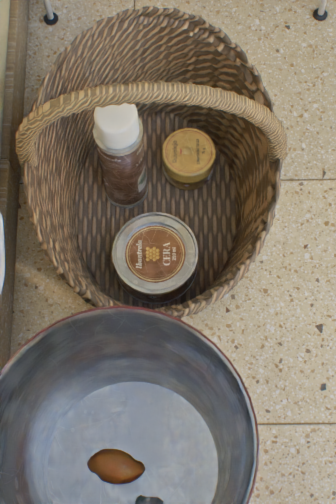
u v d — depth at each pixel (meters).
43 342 0.818
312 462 1.028
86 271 1.074
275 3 1.248
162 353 0.919
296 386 1.059
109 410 1.048
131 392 1.055
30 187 0.958
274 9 1.244
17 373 0.820
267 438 1.038
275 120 0.892
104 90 0.835
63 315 1.094
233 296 1.099
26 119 0.895
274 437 1.038
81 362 0.933
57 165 1.067
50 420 0.997
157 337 0.871
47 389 0.925
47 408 0.963
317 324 1.085
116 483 1.008
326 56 1.217
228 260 1.084
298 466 1.026
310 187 1.149
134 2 1.253
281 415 1.047
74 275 0.935
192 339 0.821
